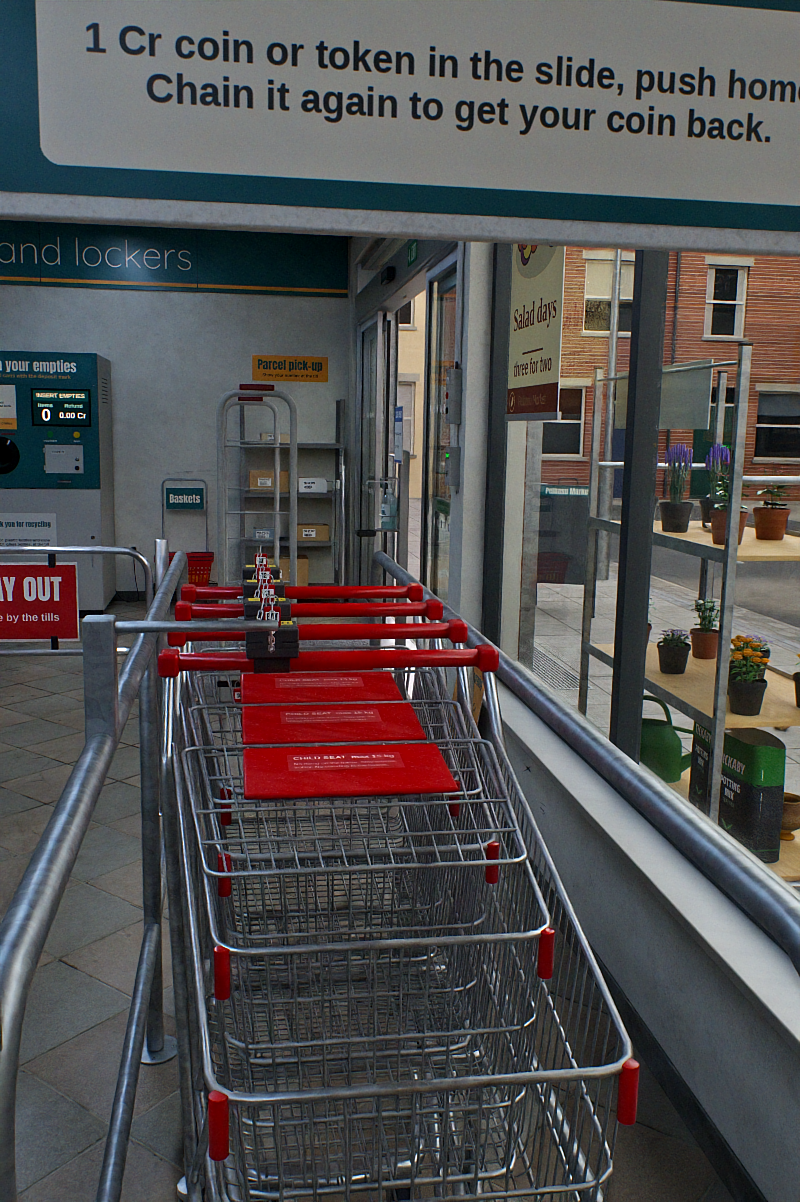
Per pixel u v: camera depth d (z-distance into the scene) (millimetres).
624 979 2467
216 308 8068
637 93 703
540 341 3275
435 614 2238
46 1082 2218
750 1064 1861
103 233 7842
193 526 8312
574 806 2825
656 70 703
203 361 8117
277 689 1964
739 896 1010
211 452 8239
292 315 8162
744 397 2654
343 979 1708
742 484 2980
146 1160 1986
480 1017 1467
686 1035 2127
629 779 1304
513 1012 1273
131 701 1660
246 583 2180
